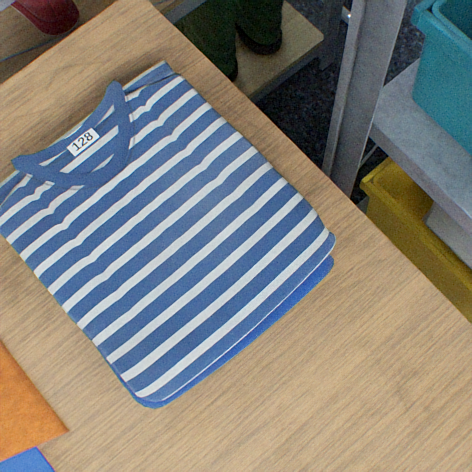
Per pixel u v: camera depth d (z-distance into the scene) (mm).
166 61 770
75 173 683
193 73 764
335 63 1757
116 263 647
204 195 669
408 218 930
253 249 649
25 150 737
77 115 750
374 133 755
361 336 668
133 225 661
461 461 628
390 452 632
